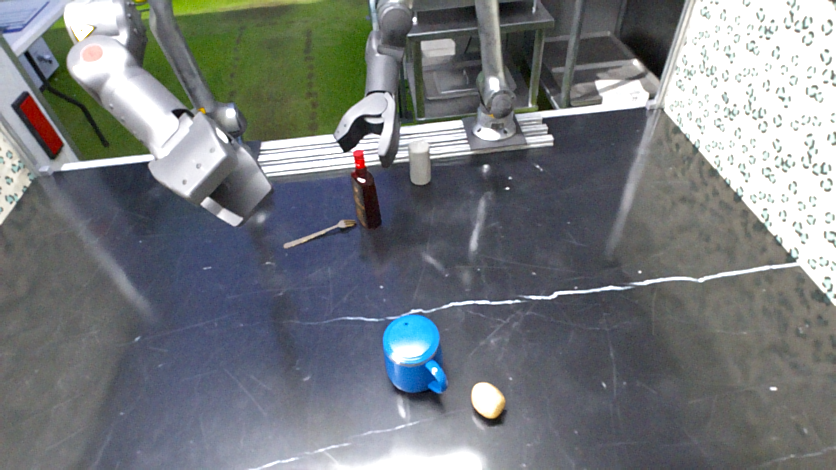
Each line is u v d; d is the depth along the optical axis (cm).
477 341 79.7
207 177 48.9
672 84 119.3
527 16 207.5
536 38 212.0
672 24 233.2
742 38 94.5
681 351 76.3
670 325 79.7
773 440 66.2
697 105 110.6
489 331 80.9
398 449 68.2
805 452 64.9
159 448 70.2
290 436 70.3
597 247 92.6
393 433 69.8
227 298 88.9
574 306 83.4
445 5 199.1
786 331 77.7
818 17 77.6
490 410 67.7
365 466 66.8
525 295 85.6
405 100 260.3
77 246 100.9
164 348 82.1
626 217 97.8
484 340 79.7
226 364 79.3
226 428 71.7
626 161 110.4
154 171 51.5
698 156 110.2
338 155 116.9
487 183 107.7
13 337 85.5
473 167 112.0
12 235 104.4
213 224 103.3
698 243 91.9
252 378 77.2
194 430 71.8
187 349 81.7
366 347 80.0
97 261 97.5
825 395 70.1
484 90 107.7
